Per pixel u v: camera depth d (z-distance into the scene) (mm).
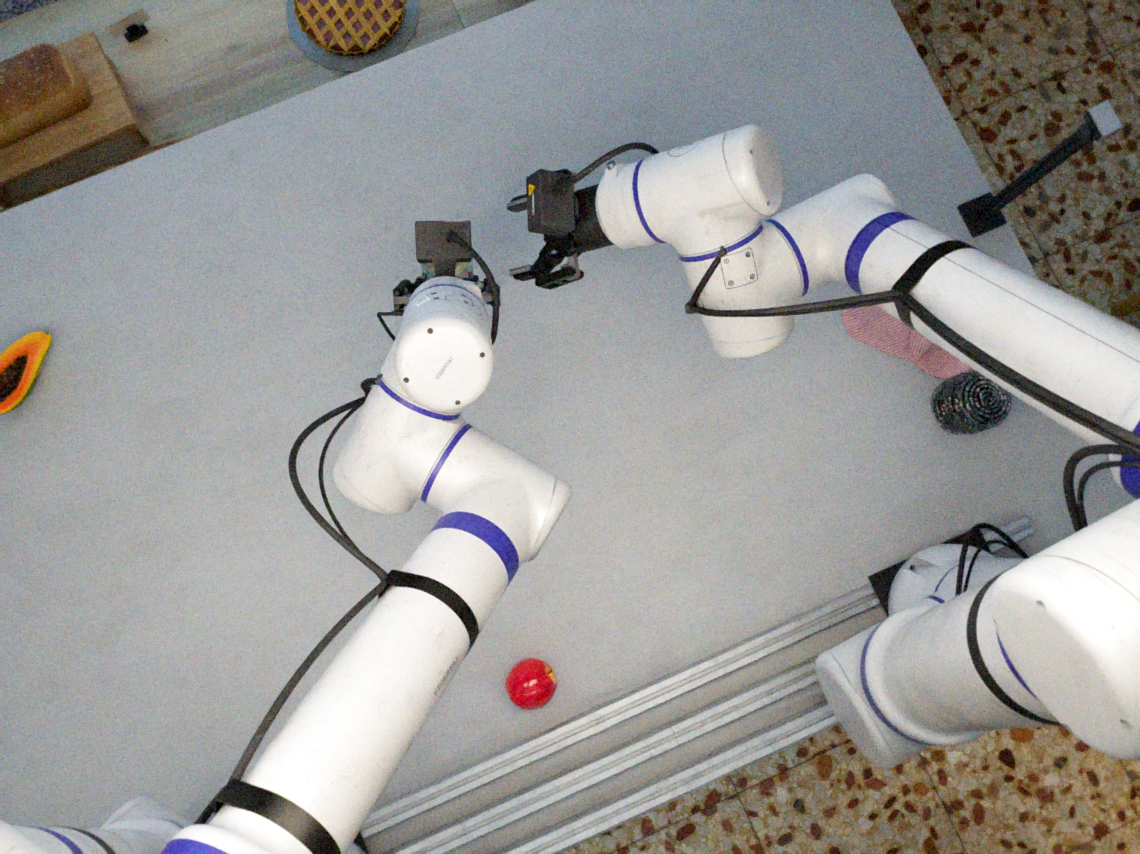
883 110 1519
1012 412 1442
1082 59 2473
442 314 882
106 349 1449
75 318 1457
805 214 1012
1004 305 791
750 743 1333
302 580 1395
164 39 1872
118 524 1407
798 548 1407
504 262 1475
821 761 2188
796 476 1424
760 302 1004
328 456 1425
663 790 1327
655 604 1393
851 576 1401
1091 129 1172
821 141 1510
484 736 1362
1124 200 2411
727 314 941
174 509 1411
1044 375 744
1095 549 563
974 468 1428
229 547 1402
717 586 1398
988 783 2182
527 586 1396
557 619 1389
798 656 1382
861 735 1123
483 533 876
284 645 1380
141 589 1392
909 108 1520
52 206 1485
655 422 1436
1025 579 570
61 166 1830
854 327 1454
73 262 1471
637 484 1421
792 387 1446
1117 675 517
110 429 1430
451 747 1359
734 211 947
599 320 1461
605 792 1350
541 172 1007
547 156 1504
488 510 899
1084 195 2413
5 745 1356
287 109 1514
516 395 1442
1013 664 632
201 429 1430
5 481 1416
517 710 1368
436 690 773
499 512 902
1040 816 2171
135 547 1402
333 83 1521
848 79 1528
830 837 2162
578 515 1413
